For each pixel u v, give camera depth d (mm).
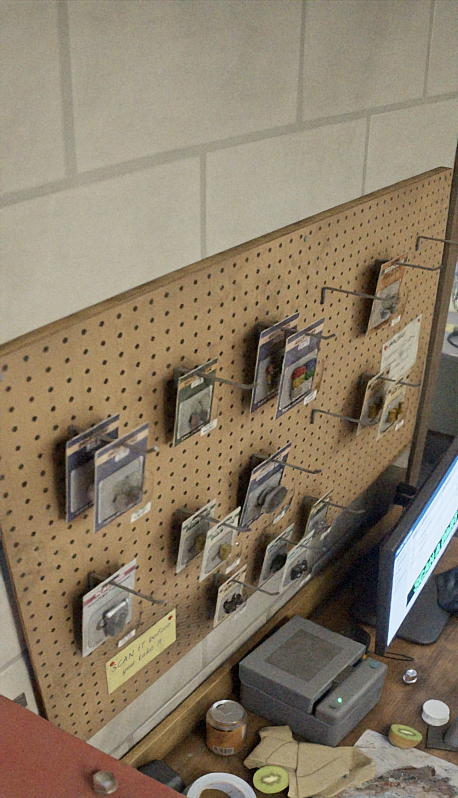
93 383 860
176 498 1085
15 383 765
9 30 635
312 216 1154
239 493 1231
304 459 1385
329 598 1767
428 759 1374
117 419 857
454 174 1563
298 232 1095
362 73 1134
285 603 1649
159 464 1021
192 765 1369
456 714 1467
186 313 952
